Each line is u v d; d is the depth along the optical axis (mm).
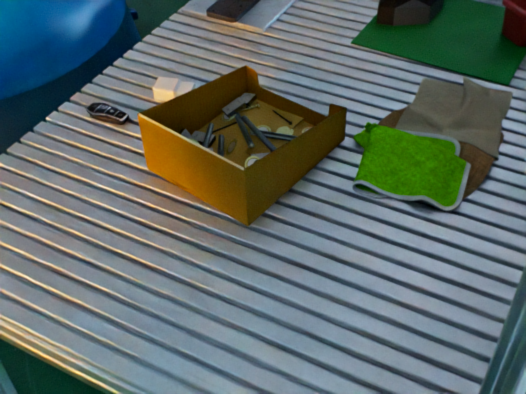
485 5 1344
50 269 896
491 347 776
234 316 819
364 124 1083
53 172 1040
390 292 838
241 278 861
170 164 967
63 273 884
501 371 440
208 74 1201
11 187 1003
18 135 2159
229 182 894
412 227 917
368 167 984
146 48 1271
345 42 1265
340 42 1266
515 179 979
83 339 801
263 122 1086
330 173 1012
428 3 1274
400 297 832
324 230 918
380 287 844
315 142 980
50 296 850
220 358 777
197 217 943
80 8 2207
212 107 1080
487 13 1321
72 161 1050
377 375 755
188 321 816
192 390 762
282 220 940
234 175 877
